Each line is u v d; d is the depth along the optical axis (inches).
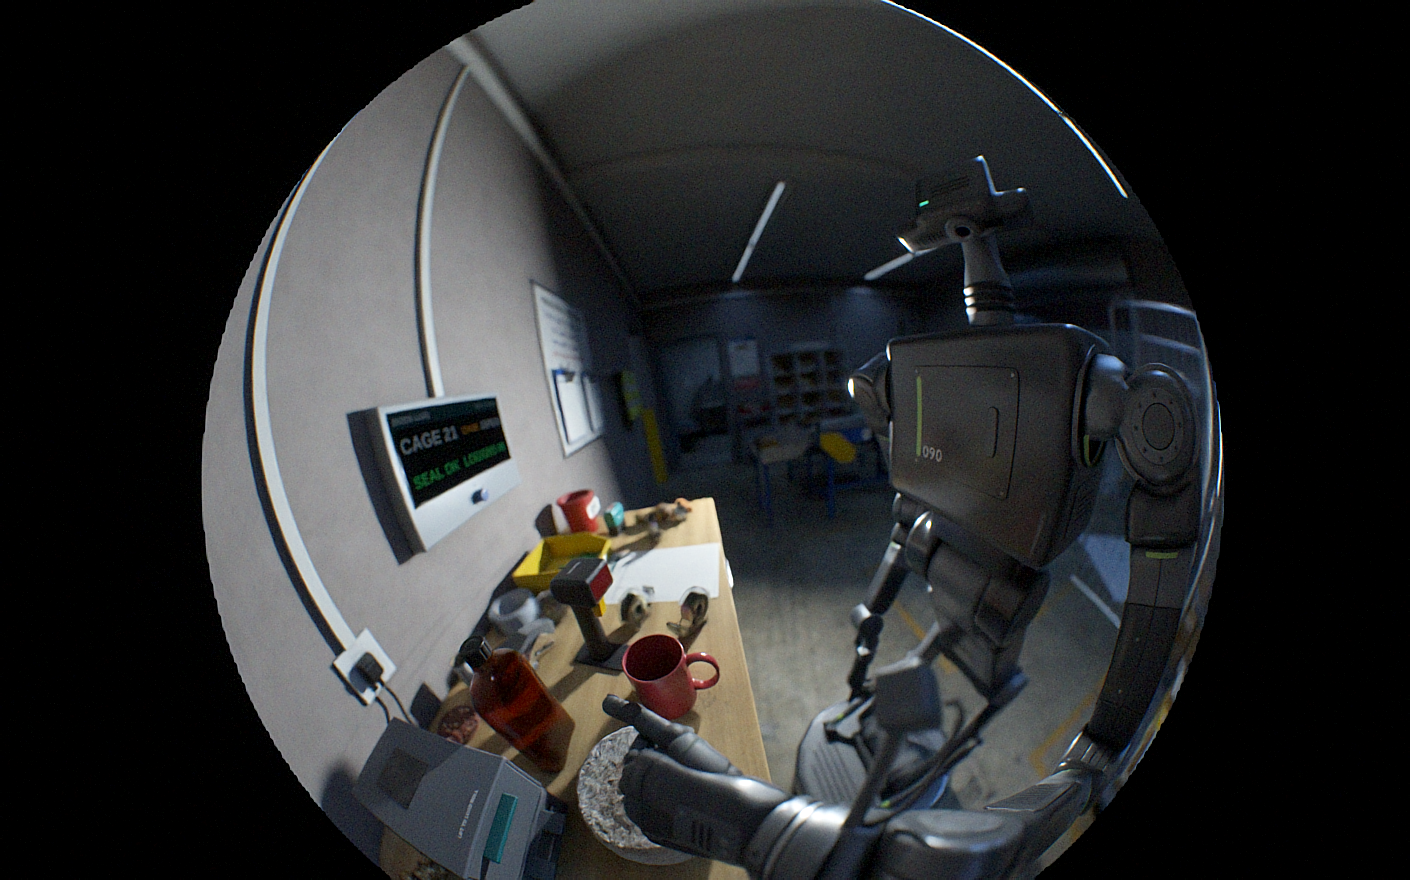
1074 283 52.10
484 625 19.91
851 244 109.64
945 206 7.25
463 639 17.00
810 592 69.46
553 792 8.56
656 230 87.22
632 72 20.28
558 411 42.22
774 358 174.63
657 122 35.55
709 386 291.34
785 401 183.64
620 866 5.49
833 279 160.59
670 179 53.08
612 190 52.85
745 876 5.11
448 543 18.22
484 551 22.49
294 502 5.86
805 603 66.19
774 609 66.35
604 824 5.64
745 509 121.91
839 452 93.55
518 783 6.16
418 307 15.15
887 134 35.68
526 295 33.67
